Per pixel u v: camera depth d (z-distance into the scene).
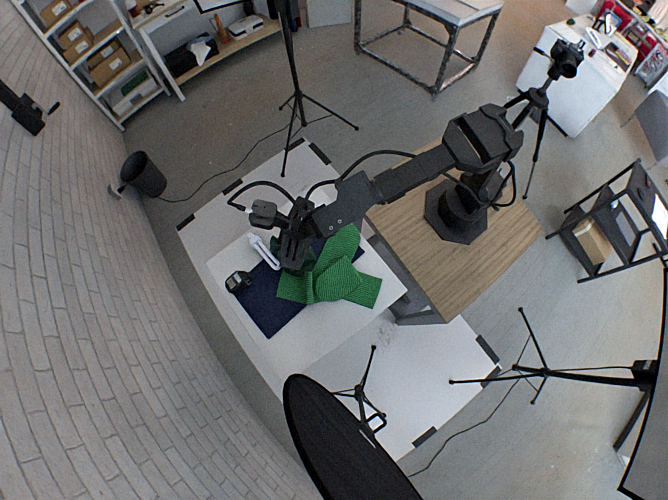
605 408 1.184
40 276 0.530
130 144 1.973
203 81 2.169
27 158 0.628
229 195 1.760
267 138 1.901
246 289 0.741
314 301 0.722
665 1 2.838
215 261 0.772
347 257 0.761
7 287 0.374
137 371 0.756
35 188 0.644
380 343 1.454
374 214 0.809
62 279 0.633
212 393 1.116
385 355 1.432
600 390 1.240
